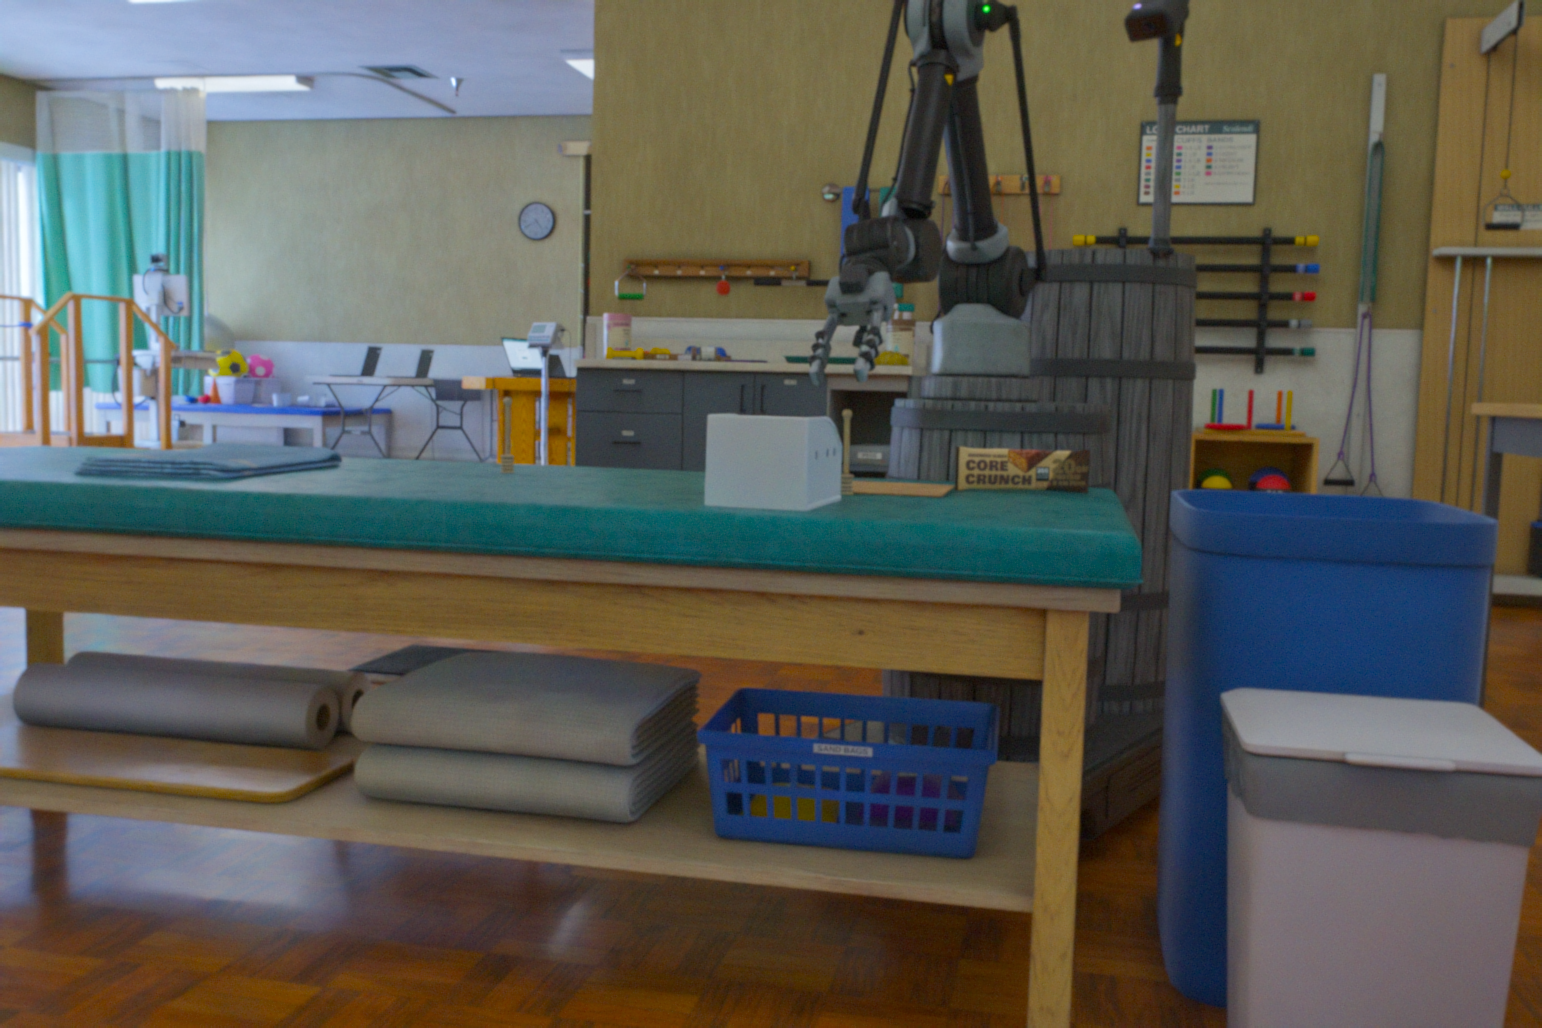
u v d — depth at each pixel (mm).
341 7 8587
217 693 2065
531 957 1824
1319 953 1408
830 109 5661
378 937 1876
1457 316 5183
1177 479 2583
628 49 5819
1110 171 5448
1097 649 2301
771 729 3061
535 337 7082
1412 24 5174
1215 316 5411
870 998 1728
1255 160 5323
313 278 12511
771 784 1678
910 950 1879
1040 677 1513
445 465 2162
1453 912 1374
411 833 1699
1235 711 1515
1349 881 1392
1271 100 5301
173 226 10746
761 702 1917
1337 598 1648
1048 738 1503
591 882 2102
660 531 1525
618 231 5896
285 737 2039
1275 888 1409
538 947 1857
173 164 10689
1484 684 3326
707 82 5759
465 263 12188
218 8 8687
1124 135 5426
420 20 8852
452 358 12282
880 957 1853
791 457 1560
